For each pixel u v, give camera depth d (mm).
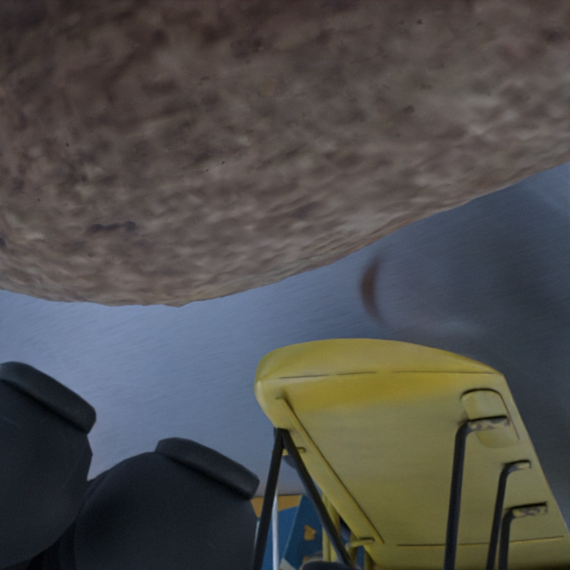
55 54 264
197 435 645
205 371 574
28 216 289
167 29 252
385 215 268
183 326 541
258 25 243
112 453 706
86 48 260
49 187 280
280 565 659
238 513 149
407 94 239
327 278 470
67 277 303
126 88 259
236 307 511
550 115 238
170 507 145
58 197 280
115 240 283
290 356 408
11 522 133
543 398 502
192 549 144
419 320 477
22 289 326
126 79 258
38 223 289
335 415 417
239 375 567
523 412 517
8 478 132
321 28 238
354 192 259
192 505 146
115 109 261
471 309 459
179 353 565
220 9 246
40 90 269
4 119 278
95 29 258
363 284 465
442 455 435
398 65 236
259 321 516
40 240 293
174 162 262
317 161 254
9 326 595
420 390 402
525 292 439
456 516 399
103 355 592
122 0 256
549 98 235
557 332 456
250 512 151
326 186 258
